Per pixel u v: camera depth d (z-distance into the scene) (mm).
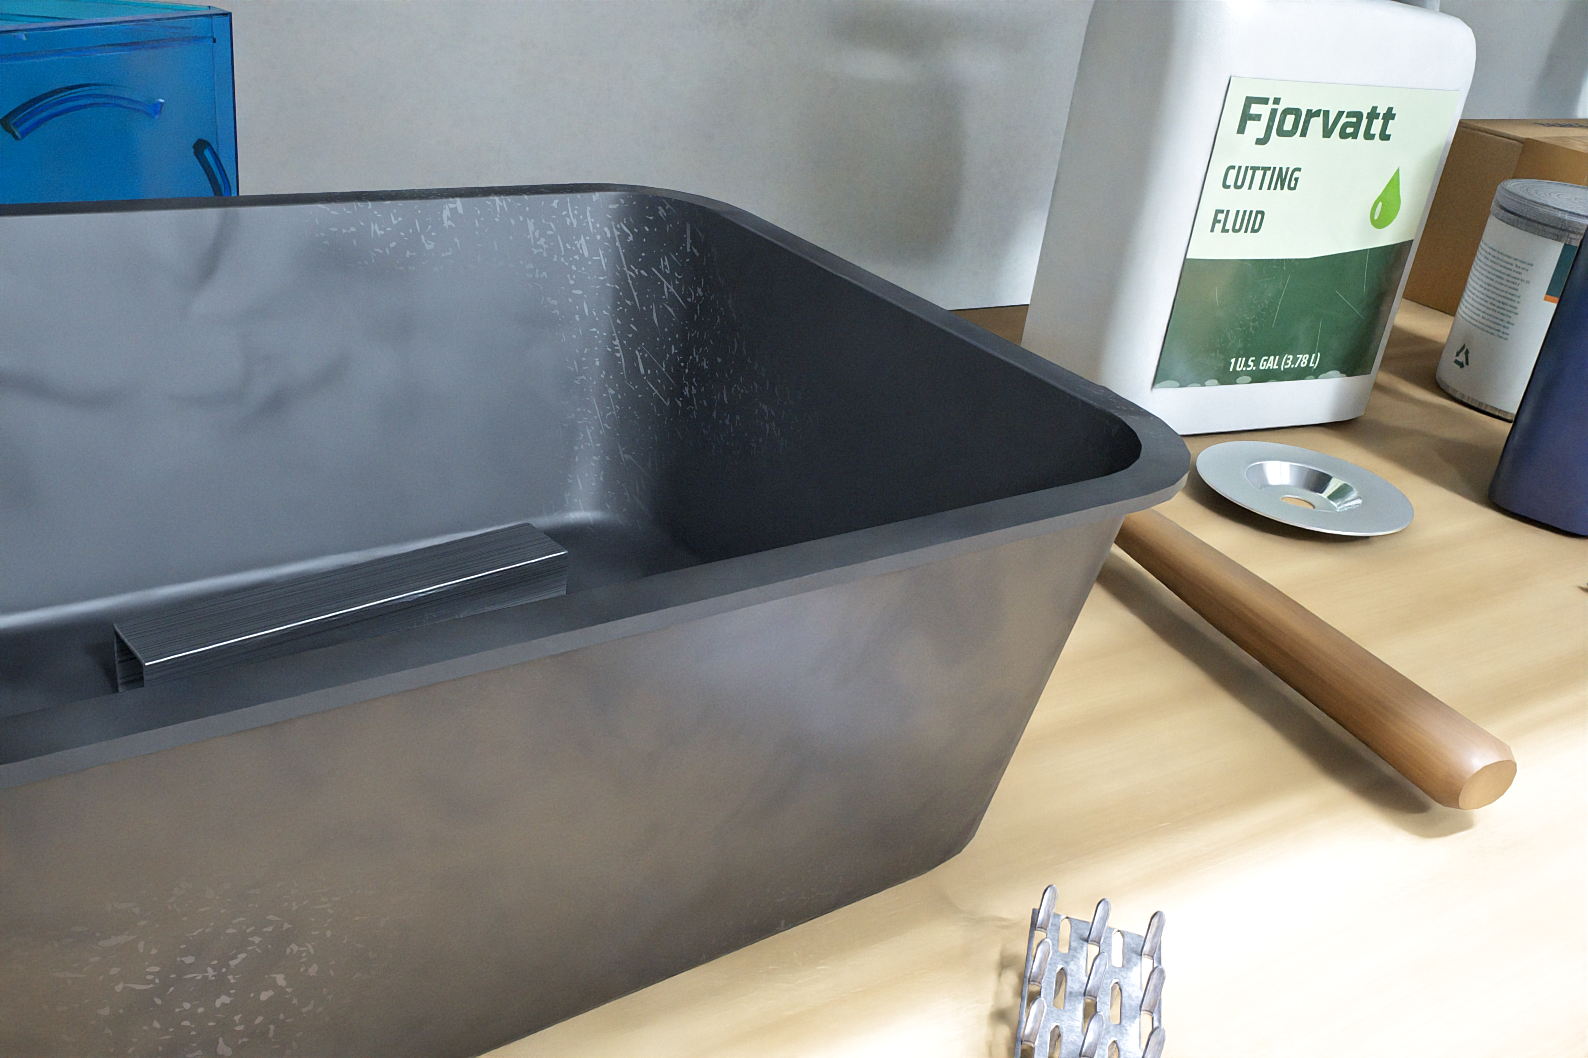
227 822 244
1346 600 600
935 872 409
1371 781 480
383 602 447
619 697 285
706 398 535
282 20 701
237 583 489
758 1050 342
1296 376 751
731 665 300
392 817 266
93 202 437
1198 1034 366
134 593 470
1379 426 802
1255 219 689
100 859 233
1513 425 706
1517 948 412
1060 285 739
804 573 283
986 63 937
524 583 483
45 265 425
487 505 539
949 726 365
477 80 764
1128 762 472
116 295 439
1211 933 401
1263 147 671
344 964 281
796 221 912
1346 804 466
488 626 251
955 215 979
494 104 775
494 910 299
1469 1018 384
